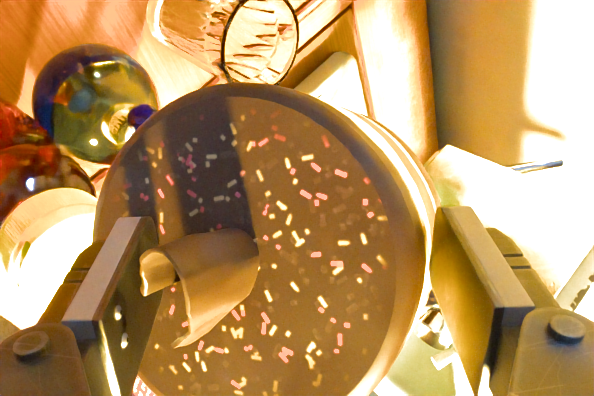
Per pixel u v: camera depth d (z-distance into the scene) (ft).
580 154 1.739
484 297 0.296
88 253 0.363
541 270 0.882
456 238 0.344
